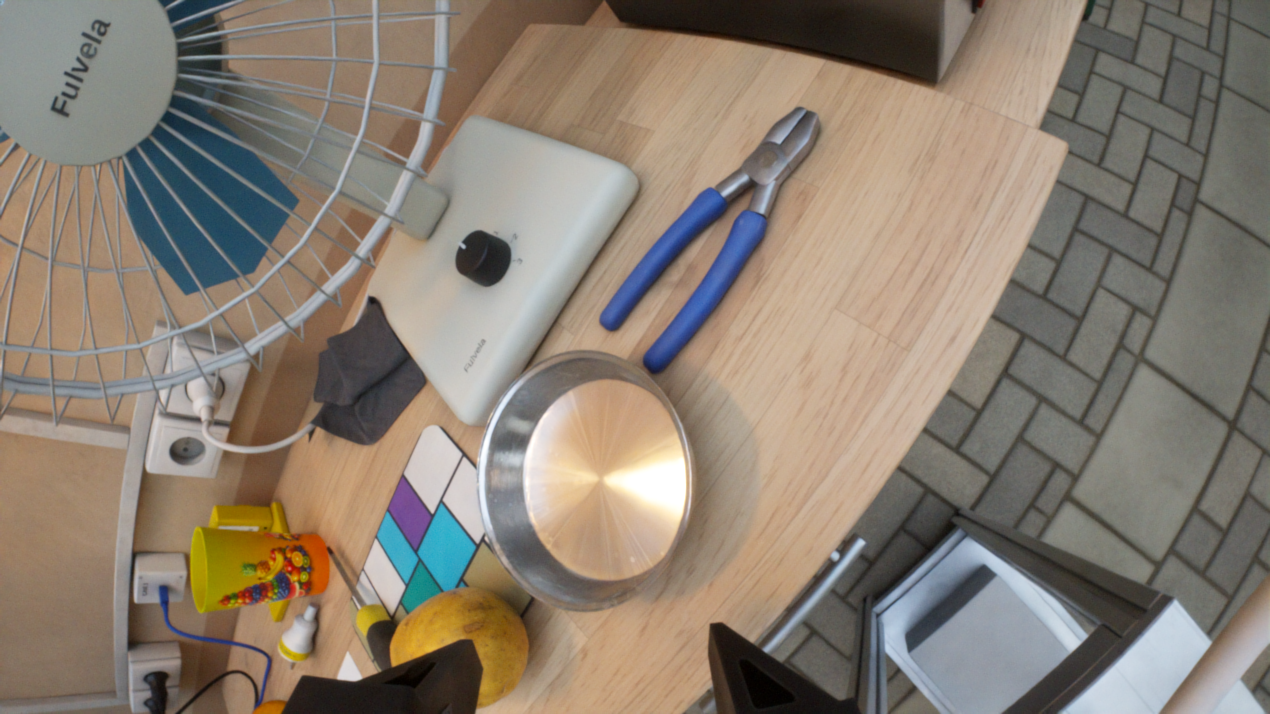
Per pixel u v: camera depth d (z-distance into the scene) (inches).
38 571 10.73
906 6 7.76
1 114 2.51
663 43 12.14
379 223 9.49
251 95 7.84
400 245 14.62
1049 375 30.69
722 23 12.53
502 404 9.88
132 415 12.74
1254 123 20.12
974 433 33.30
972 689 21.87
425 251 13.64
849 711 3.67
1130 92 28.21
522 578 8.70
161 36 3.68
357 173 10.82
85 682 13.66
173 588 15.63
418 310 13.10
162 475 14.62
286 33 10.86
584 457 9.85
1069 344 30.24
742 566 8.16
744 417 8.79
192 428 13.77
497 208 12.19
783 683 4.15
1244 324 20.94
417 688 3.67
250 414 16.91
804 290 8.68
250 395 16.54
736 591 8.09
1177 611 5.95
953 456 33.85
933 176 7.71
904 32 8.52
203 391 12.87
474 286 11.92
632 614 9.02
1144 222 27.20
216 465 15.19
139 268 7.12
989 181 7.11
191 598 17.96
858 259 8.24
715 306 9.41
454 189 13.62
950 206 7.46
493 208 12.29
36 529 10.40
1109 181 29.33
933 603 27.64
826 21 9.85
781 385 8.55
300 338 7.81
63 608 12.02
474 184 13.09
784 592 7.66
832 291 8.39
